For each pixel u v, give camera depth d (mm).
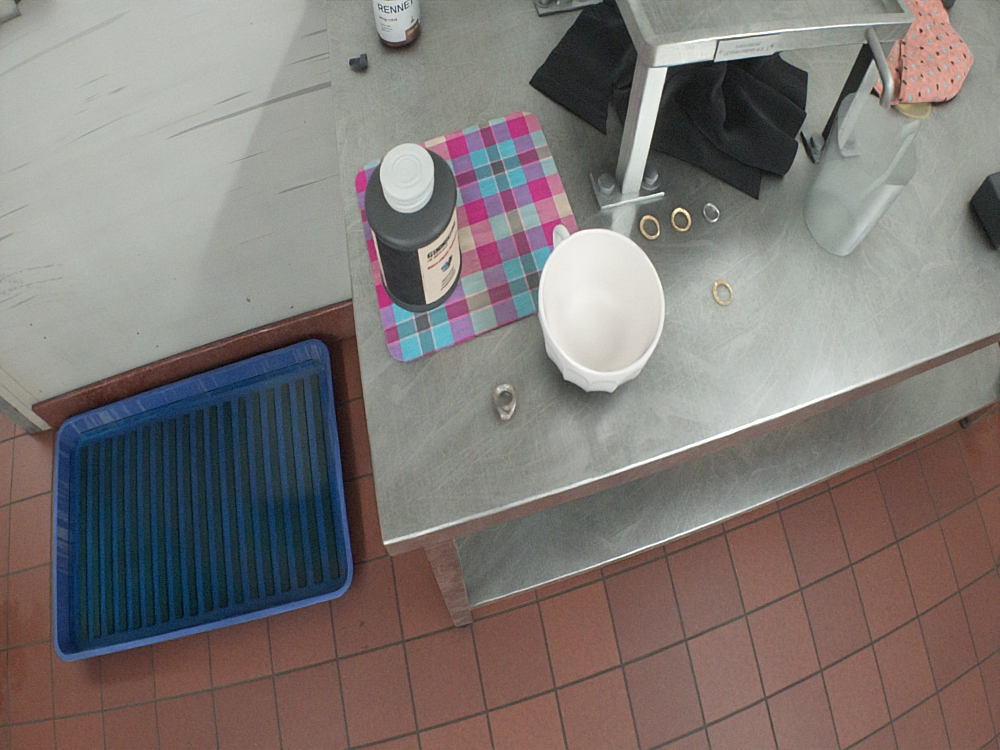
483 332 636
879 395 1279
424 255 573
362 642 1327
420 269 587
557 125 725
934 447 1445
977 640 1277
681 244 670
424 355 629
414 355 628
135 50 818
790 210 686
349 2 805
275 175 1106
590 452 596
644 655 1310
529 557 1184
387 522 576
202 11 813
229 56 886
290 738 1258
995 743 1191
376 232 558
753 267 661
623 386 617
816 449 1242
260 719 1270
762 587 1349
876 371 619
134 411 1460
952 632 1289
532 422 606
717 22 549
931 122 741
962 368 1298
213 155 1023
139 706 1270
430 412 611
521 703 1283
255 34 873
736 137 690
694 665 1299
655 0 557
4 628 1315
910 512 1391
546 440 600
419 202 549
